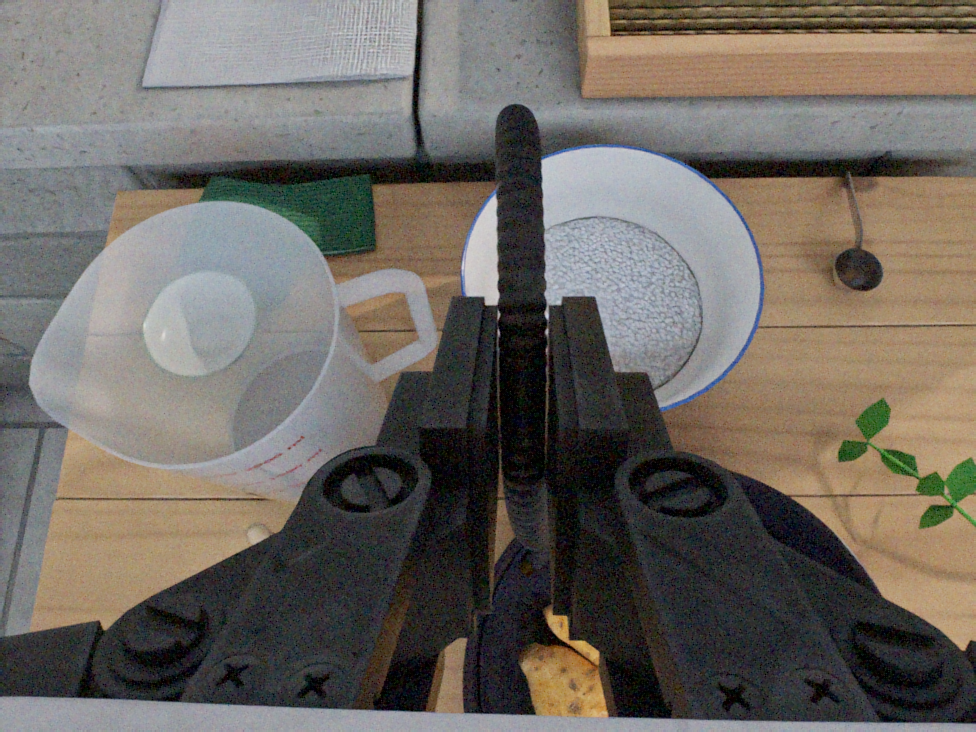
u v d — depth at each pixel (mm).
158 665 53
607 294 486
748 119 517
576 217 514
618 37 475
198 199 566
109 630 57
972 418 485
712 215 468
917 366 499
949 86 495
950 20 508
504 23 540
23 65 544
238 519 479
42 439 1280
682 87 500
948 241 531
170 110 523
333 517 61
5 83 539
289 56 531
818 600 58
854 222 520
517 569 461
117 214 565
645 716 66
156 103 526
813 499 470
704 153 597
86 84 535
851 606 57
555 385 80
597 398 74
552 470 87
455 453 71
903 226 537
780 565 54
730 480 64
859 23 511
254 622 50
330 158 567
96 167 616
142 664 53
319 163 607
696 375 455
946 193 545
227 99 525
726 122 521
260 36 540
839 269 520
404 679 71
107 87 533
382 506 64
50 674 55
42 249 765
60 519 483
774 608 50
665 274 493
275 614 51
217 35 542
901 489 470
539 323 97
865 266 514
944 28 513
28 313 939
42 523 1224
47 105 530
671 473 66
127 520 481
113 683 52
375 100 519
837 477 475
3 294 883
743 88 500
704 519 60
